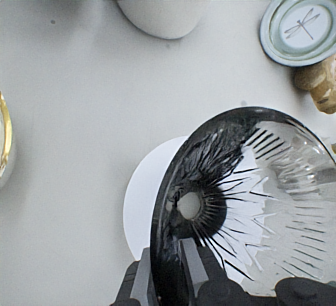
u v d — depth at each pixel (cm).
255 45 22.2
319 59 20.4
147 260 7.3
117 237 13.9
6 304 11.3
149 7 14.1
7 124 7.6
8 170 8.8
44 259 12.2
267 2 24.2
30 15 14.1
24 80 13.3
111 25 16.2
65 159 13.5
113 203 14.2
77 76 14.6
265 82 21.9
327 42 20.9
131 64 16.3
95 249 13.3
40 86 13.6
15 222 12.0
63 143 13.6
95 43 15.5
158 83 17.0
